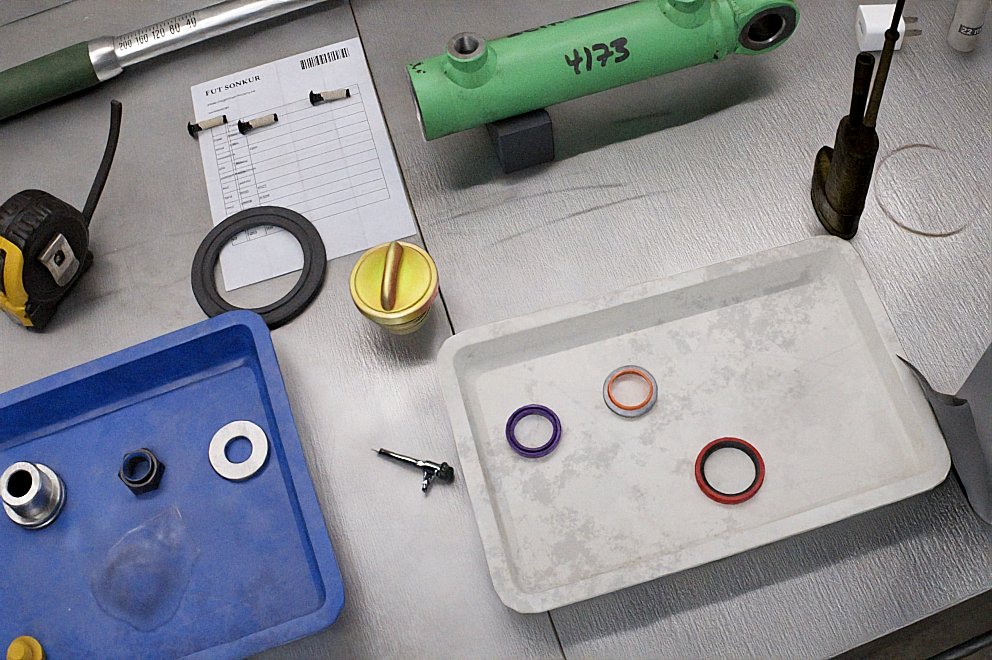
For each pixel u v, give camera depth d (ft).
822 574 2.049
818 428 2.182
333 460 2.149
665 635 1.991
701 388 2.223
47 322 2.289
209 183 2.469
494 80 2.324
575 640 1.984
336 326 2.296
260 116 2.565
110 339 2.272
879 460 2.149
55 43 2.695
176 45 2.615
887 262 2.388
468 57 2.272
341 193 2.457
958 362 2.270
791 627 1.999
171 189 2.465
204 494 2.093
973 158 2.530
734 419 2.190
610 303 2.236
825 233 2.422
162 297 2.325
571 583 1.956
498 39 2.372
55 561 2.012
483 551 2.065
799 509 2.097
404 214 2.430
